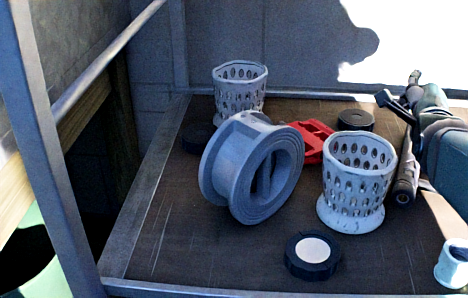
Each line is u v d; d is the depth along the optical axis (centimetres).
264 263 53.7
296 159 59.7
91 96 85.5
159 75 103.3
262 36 95.7
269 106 88.3
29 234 103.9
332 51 96.0
